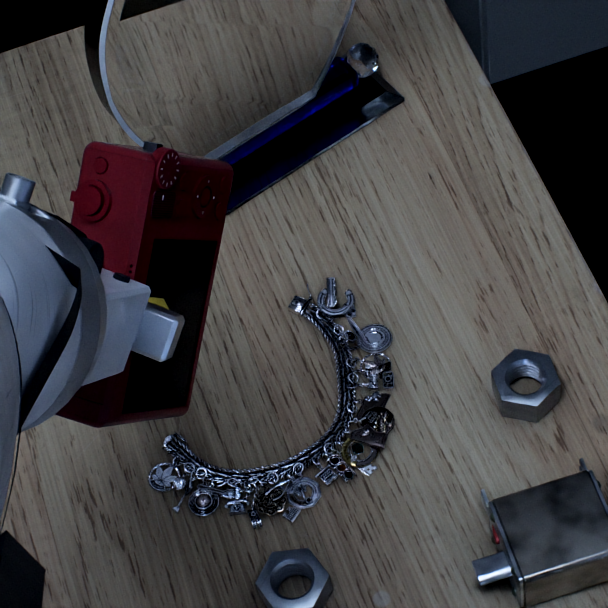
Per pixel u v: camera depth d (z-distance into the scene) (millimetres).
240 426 843
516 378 836
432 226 897
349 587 787
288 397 849
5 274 446
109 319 558
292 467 825
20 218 496
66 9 2361
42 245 491
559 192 2079
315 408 844
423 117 940
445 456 820
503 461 814
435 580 784
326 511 811
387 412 835
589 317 854
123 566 808
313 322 869
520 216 894
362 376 851
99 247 571
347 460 823
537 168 2104
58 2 2371
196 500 820
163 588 799
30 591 271
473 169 915
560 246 880
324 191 919
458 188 909
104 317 538
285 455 831
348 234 901
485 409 832
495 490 806
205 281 679
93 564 810
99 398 636
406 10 987
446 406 835
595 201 2065
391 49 971
